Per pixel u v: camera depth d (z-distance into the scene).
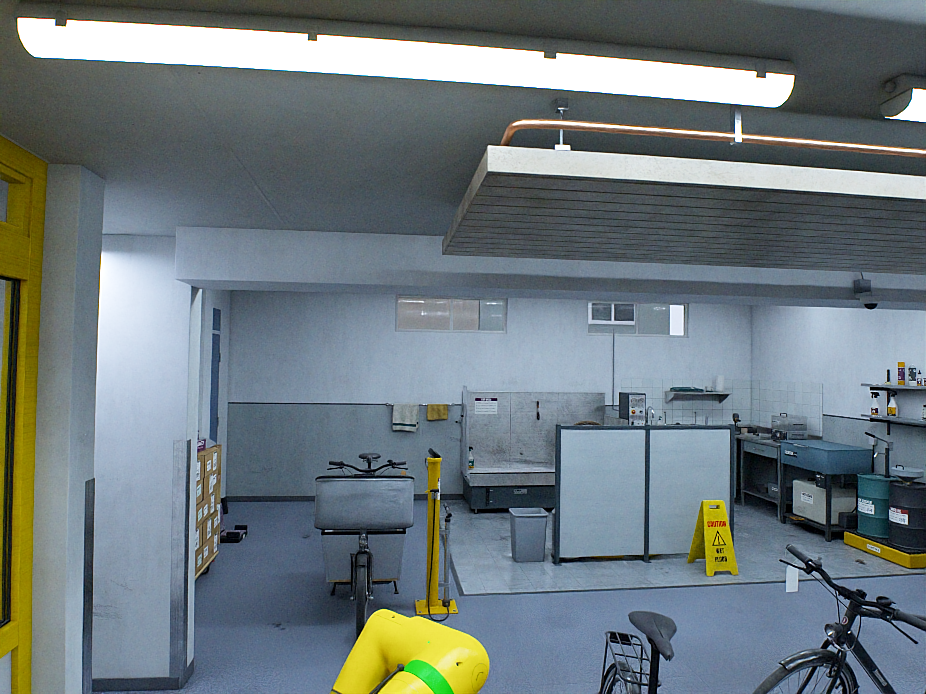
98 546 3.237
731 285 3.445
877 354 6.361
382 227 3.058
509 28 1.210
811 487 6.615
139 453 3.282
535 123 1.390
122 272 3.305
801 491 6.775
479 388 8.129
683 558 5.678
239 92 1.518
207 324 6.080
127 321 3.299
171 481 3.297
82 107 1.607
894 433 6.113
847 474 6.743
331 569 4.226
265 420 7.772
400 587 4.864
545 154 1.457
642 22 1.177
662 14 1.147
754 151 1.876
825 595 4.742
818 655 2.320
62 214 2.076
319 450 7.842
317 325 7.897
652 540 5.611
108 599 3.233
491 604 4.546
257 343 7.794
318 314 7.903
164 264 3.334
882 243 2.151
